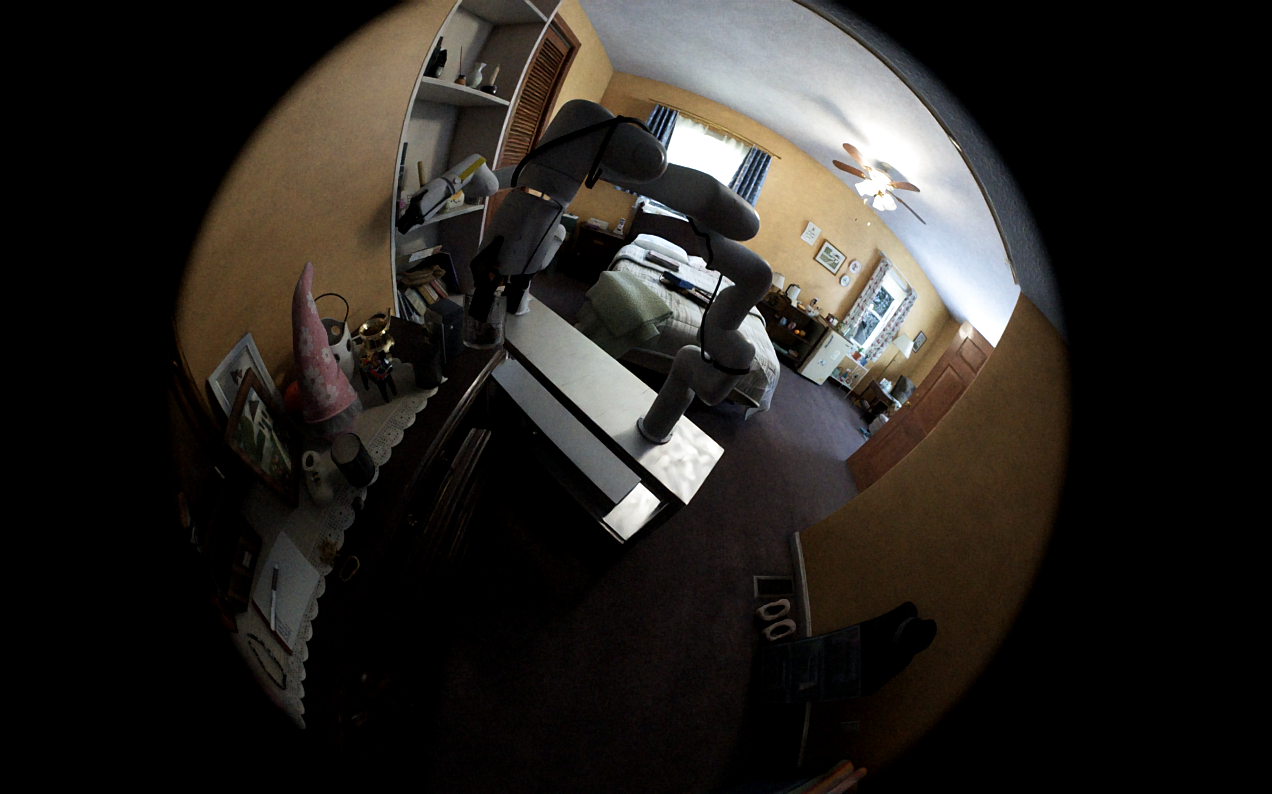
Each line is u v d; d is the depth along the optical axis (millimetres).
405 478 388
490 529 1061
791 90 872
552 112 1296
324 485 273
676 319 1651
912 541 684
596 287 1652
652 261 2263
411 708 314
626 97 1841
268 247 165
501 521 1104
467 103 567
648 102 1865
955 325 2319
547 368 955
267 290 210
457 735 376
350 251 430
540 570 1017
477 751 349
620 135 227
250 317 181
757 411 2128
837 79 440
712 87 1416
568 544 1138
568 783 327
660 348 1756
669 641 931
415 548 472
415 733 265
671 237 2939
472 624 759
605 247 2799
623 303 1553
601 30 763
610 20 607
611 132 219
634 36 814
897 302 2809
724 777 364
